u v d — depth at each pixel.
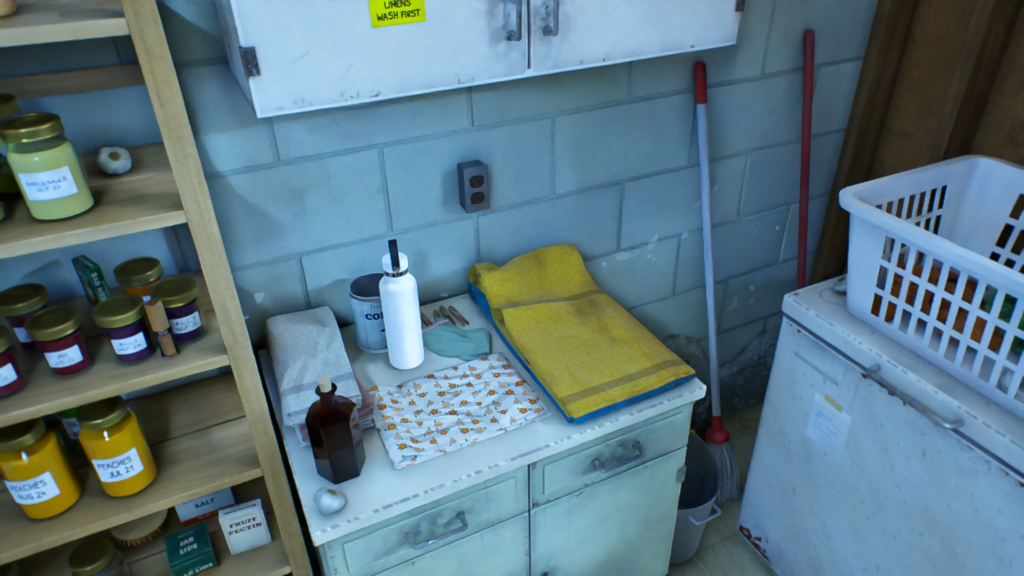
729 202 1.977
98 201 1.034
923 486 1.411
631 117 1.684
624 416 1.325
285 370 1.325
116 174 1.120
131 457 1.198
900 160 2.036
